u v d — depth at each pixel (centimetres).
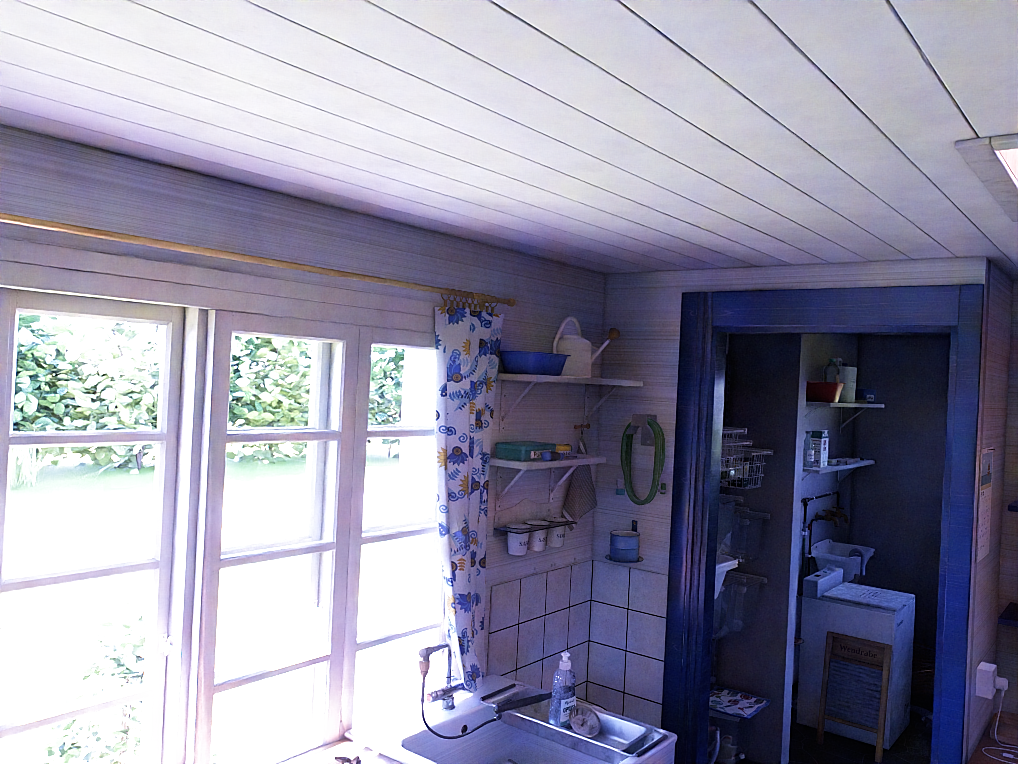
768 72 108.9
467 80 117.3
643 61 107.3
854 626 426.9
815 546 500.8
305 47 108.1
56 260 155.2
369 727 218.9
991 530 264.3
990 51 99.0
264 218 196.3
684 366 293.3
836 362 485.5
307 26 101.5
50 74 123.3
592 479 314.3
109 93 131.1
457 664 245.0
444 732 224.4
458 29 100.2
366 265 221.8
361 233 220.0
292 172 177.5
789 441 374.3
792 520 372.3
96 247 165.7
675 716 290.7
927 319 245.3
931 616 527.4
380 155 160.5
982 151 134.6
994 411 260.5
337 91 124.6
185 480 183.6
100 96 132.5
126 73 121.3
